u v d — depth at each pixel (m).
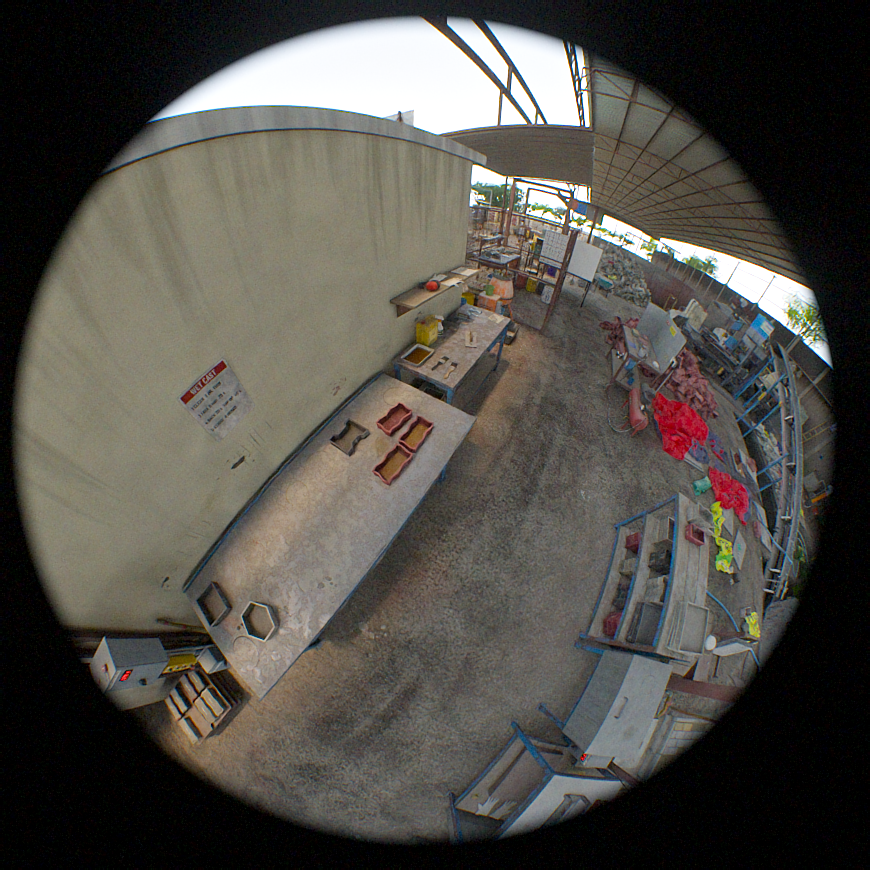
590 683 0.803
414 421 1.627
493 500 2.176
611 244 6.127
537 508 2.111
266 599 0.963
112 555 0.420
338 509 1.326
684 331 4.137
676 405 2.930
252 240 0.638
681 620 0.591
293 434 1.485
